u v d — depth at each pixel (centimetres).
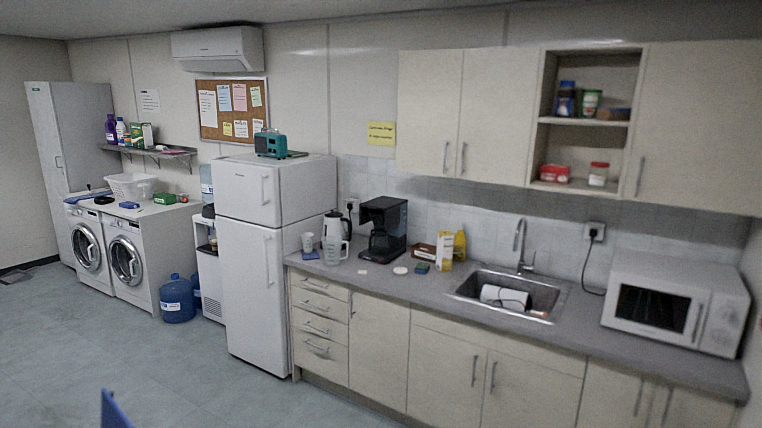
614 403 175.8
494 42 223.4
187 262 378.2
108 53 409.1
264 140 269.7
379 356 237.7
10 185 424.0
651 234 205.7
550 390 189.2
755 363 148.6
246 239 267.5
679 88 161.0
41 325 344.4
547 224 230.2
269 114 317.7
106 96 417.9
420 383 226.9
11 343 319.8
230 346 304.0
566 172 197.7
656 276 172.7
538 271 238.7
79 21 309.0
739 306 157.5
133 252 349.1
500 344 196.8
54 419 248.2
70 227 402.9
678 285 166.2
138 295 368.1
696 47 155.7
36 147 437.1
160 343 323.7
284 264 264.0
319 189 280.6
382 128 269.6
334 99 284.6
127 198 374.2
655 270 178.6
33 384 276.7
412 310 218.6
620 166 203.5
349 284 237.1
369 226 293.1
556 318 191.4
